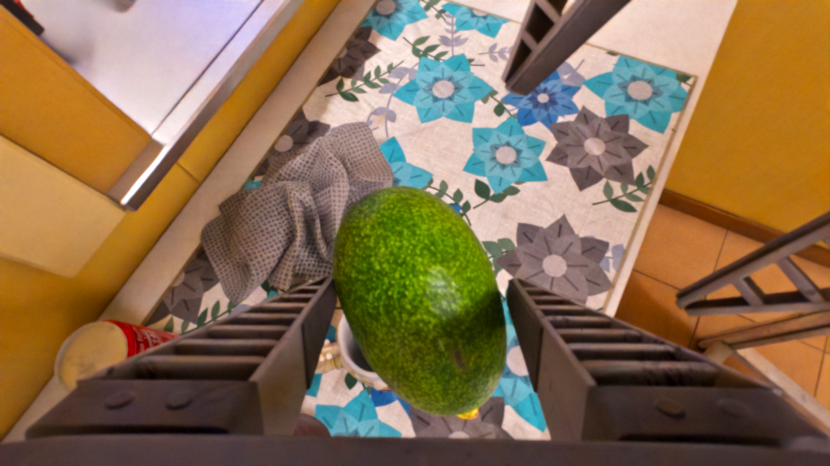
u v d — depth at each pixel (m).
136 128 0.446
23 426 0.470
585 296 0.465
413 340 0.131
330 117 0.582
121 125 0.429
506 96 0.569
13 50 0.330
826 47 0.818
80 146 0.403
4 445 0.064
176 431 0.074
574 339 0.109
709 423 0.074
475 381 0.138
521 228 0.500
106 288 0.505
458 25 0.621
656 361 0.094
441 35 0.617
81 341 0.378
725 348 1.132
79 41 0.678
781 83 0.914
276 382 0.096
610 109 0.547
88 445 0.063
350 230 0.141
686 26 0.584
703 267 1.350
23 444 0.064
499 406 0.433
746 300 0.093
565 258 0.482
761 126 1.022
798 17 0.798
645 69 0.564
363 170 0.543
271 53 0.582
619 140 0.530
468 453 0.060
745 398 0.080
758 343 1.035
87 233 0.429
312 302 0.130
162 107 0.481
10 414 0.466
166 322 0.497
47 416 0.077
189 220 0.545
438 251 0.133
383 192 0.147
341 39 0.633
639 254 1.383
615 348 0.100
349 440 0.063
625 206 0.498
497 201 0.515
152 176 0.458
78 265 0.435
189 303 0.503
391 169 0.533
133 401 0.080
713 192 1.285
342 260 0.140
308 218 0.496
